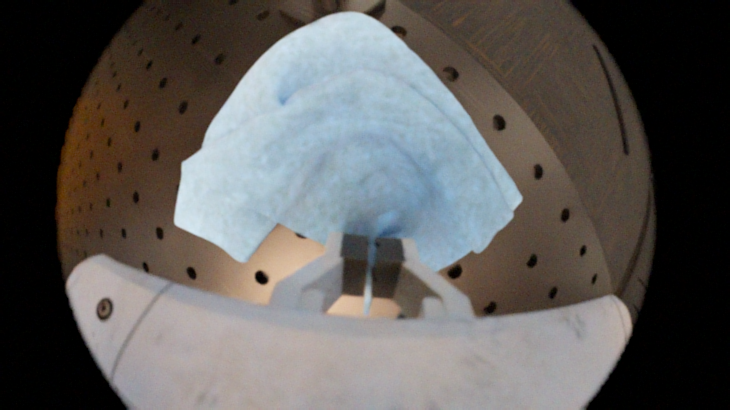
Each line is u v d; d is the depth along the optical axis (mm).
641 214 888
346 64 147
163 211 179
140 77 163
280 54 129
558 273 170
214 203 171
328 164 130
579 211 162
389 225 108
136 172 176
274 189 158
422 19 149
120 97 166
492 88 154
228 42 158
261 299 184
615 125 840
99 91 165
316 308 59
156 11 148
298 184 148
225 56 167
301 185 144
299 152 153
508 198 159
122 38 152
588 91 838
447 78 167
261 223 164
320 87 128
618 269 962
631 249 934
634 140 818
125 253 189
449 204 151
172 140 171
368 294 102
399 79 145
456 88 156
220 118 158
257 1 151
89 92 165
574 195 160
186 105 175
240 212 168
